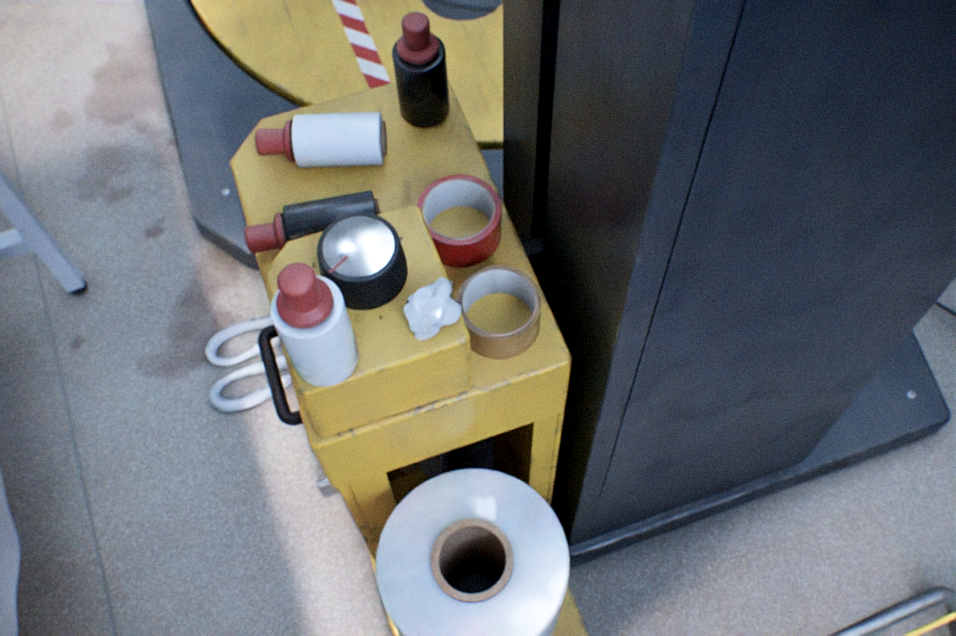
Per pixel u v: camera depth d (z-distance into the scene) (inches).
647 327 36.95
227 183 79.72
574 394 47.65
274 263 37.05
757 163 29.02
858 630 49.35
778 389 50.11
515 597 41.43
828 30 24.44
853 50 25.60
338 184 44.31
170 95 84.31
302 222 40.55
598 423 44.80
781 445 60.92
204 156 81.08
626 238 31.99
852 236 36.26
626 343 37.60
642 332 37.20
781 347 44.49
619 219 32.08
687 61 23.52
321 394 34.89
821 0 23.28
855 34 25.00
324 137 42.84
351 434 38.55
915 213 36.46
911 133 30.79
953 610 50.77
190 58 86.31
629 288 33.50
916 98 28.97
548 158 40.82
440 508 43.34
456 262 41.63
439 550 42.23
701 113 25.67
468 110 82.68
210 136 82.08
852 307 43.14
